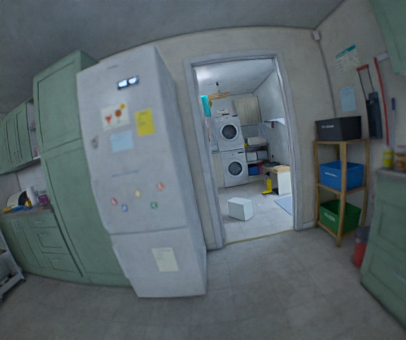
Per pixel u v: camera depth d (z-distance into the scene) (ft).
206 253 5.779
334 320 2.188
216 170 13.483
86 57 3.296
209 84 10.298
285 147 10.219
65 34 2.867
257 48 4.789
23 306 2.730
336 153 5.384
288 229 6.132
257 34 4.691
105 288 4.257
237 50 4.811
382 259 2.045
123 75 2.889
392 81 2.468
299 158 5.371
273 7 3.578
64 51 3.502
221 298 3.682
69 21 2.514
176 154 3.581
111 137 3.093
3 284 3.060
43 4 1.642
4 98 3.801
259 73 9.534
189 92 5.018
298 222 5.773
